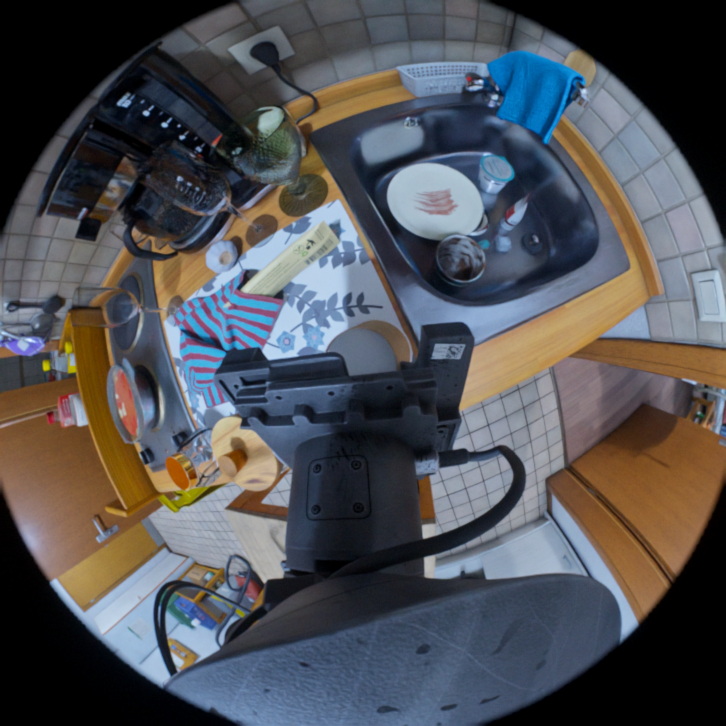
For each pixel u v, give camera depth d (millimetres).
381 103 262
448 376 107
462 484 1164
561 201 285
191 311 319
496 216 393
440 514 1202
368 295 302
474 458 103
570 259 304
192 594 1383
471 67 175
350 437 92
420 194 407
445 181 394
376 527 68
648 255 172
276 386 86
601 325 246
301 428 92
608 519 502
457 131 315
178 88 61
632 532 331
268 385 87
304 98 244
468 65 170
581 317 254
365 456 87
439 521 1207
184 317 319
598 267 234
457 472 1163
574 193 240
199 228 291
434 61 182
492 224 398
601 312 244
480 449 1132
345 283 305
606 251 226
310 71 185
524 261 392
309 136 290
